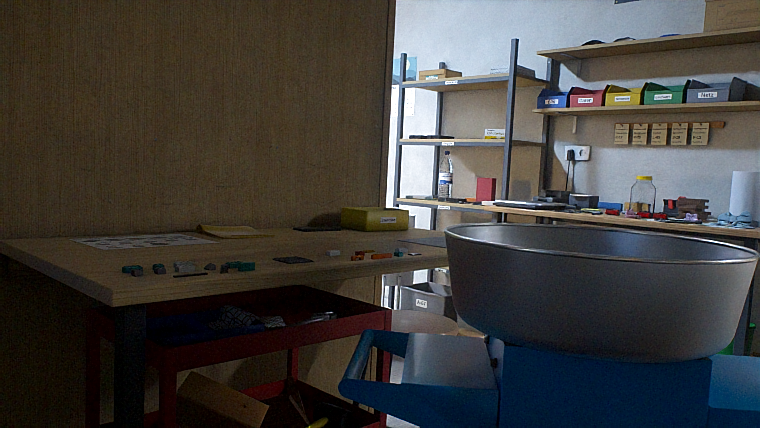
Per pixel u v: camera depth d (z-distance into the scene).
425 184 4.431
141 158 1.710
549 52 3.431
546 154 3.699
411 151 4.518
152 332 1.325
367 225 2.049
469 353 1.184
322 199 2.168
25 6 1.480
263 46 1.945
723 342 0.944
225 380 1.964
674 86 3.193
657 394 0.968
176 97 1.763
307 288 1.813
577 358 0.974
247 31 1.901
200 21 1.792
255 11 1.913
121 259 1.281
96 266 1.188
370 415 1.635
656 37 3.264
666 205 3.084
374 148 2.318
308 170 2.113
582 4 3.552
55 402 1.613
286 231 1.950
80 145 1.596
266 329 1.498
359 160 2.271
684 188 3.183
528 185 3.833
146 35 1.687
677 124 3.178
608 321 0.884
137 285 1.033
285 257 1.395
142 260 1.281
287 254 1.464
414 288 4.227
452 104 4.239
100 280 1.059
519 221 3.885
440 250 1.672
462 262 1.032
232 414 1.437
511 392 0.988
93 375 1.441
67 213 1.590
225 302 1.689
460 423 1.000
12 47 1.470
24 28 1.483
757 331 2.964
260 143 1.971
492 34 3.994
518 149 3.878
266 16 1.942
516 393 0.988
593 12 3.507
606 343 0.893
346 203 2.247
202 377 1.497
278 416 1.527
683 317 0.885
